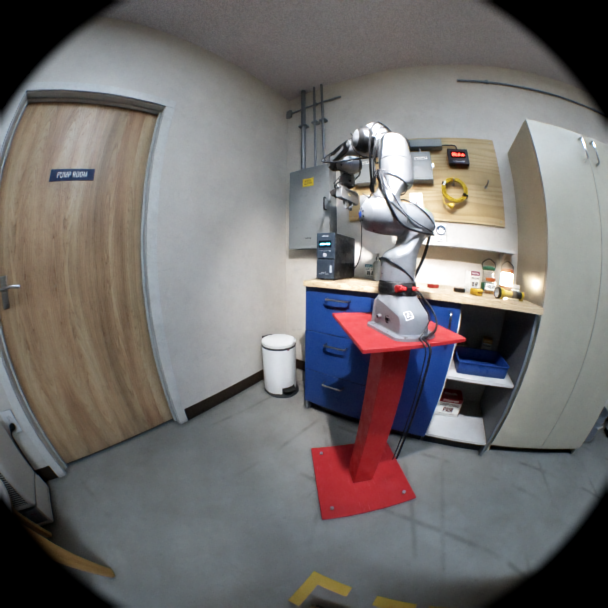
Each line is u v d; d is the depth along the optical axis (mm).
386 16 360
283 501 670
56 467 332
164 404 1079
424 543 361
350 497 672
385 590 203
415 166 1013
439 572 202
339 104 1238
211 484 713
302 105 1360
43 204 377
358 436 765
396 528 474
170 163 855
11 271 290
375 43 641
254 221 1474
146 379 982
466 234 1007
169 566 236
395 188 498
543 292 531
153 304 938
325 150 1421
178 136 832
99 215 660
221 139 1073
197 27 408
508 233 831
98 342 738
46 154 288
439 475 692
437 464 766
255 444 1030
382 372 615
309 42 709
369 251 1410
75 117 324
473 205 923
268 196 1546
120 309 842
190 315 1152
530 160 449
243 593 211
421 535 404
